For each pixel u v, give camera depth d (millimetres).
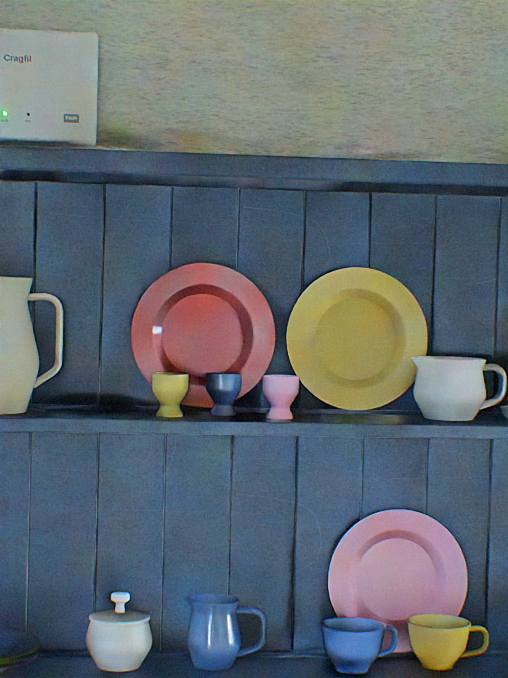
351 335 2140
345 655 2019
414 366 2135
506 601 2192
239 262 2127
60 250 2098
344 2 2162
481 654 2146
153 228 2112
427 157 2185
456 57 2183
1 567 2108
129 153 1891
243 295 2113
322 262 2141
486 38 2187
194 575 2139
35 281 2097
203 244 2120
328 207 2138
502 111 2194
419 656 2073
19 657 1991
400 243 2152
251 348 2113
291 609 2157
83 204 2099
